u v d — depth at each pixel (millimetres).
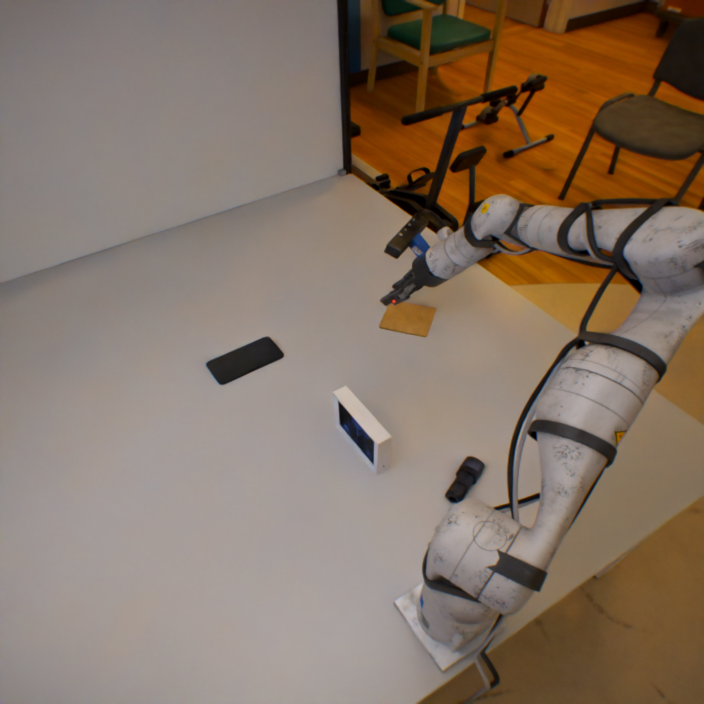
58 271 1375
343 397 917
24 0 1001
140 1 1095
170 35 1165
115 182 1323
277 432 1012
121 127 1243
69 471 969
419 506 900
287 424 1024
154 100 1239
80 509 917
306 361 1133
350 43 3636
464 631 662
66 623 792
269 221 1499
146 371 1129
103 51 1122
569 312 2195
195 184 1438
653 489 907
